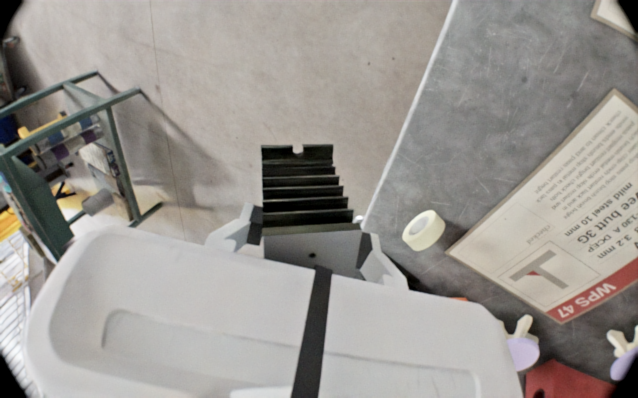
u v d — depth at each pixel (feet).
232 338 0.352
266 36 3.891
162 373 0.286
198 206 6.959
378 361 0.380
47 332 0.260
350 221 0.566
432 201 1.344
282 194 0.603
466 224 1.335
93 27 5.131
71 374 0.237
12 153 3.808
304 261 0.529
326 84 3.931
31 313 0.271
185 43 4.491
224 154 5.553
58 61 6.231
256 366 0.335
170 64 4.862
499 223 1.252
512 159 1.091
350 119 4.072
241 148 5.274
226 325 0.354
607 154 0.920
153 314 0.336
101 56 5.487
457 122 1.106
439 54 1.002
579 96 0.879
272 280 0.422
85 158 6.186
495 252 1.340
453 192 1.275
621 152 0.893
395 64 3.430
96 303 0.321
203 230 7.498
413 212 1.422
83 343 0.280
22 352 0.237
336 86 3.889
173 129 5.775
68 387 0.228
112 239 0.390
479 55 0.950
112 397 0.234
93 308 0.315
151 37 4.699
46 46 6.132
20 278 15.994
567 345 1.468
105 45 5.265
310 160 0.700
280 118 4.554
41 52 6.359
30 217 4.423
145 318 0.336
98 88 6.106
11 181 3.913
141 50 4.955
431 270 1.582
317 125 4.347
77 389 0.229
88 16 5.024
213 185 6.244
